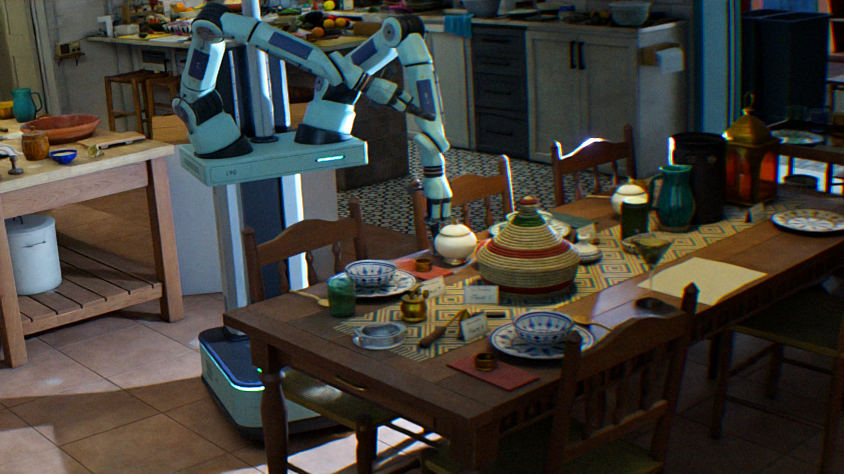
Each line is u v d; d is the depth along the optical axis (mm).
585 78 5919
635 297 2531
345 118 3345
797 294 3014
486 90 6609
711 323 2518
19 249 4649
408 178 6461
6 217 4295
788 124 3637
